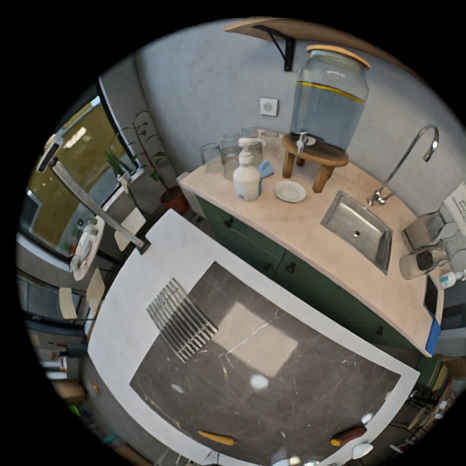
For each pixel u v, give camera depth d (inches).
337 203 14.27
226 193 14.09
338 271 10.98
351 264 11.22
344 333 12.46
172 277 14.68
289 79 7.26
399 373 8.77
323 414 8.22
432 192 7.03
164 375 10.02
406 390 6.53
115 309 12.48
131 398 6.98
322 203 13.77
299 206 13.47
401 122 4.30
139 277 14.50
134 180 35.83
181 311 13.22
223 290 14.22
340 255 11.53
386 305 9.65
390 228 12.99
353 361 10.95
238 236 21.95
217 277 14.72
